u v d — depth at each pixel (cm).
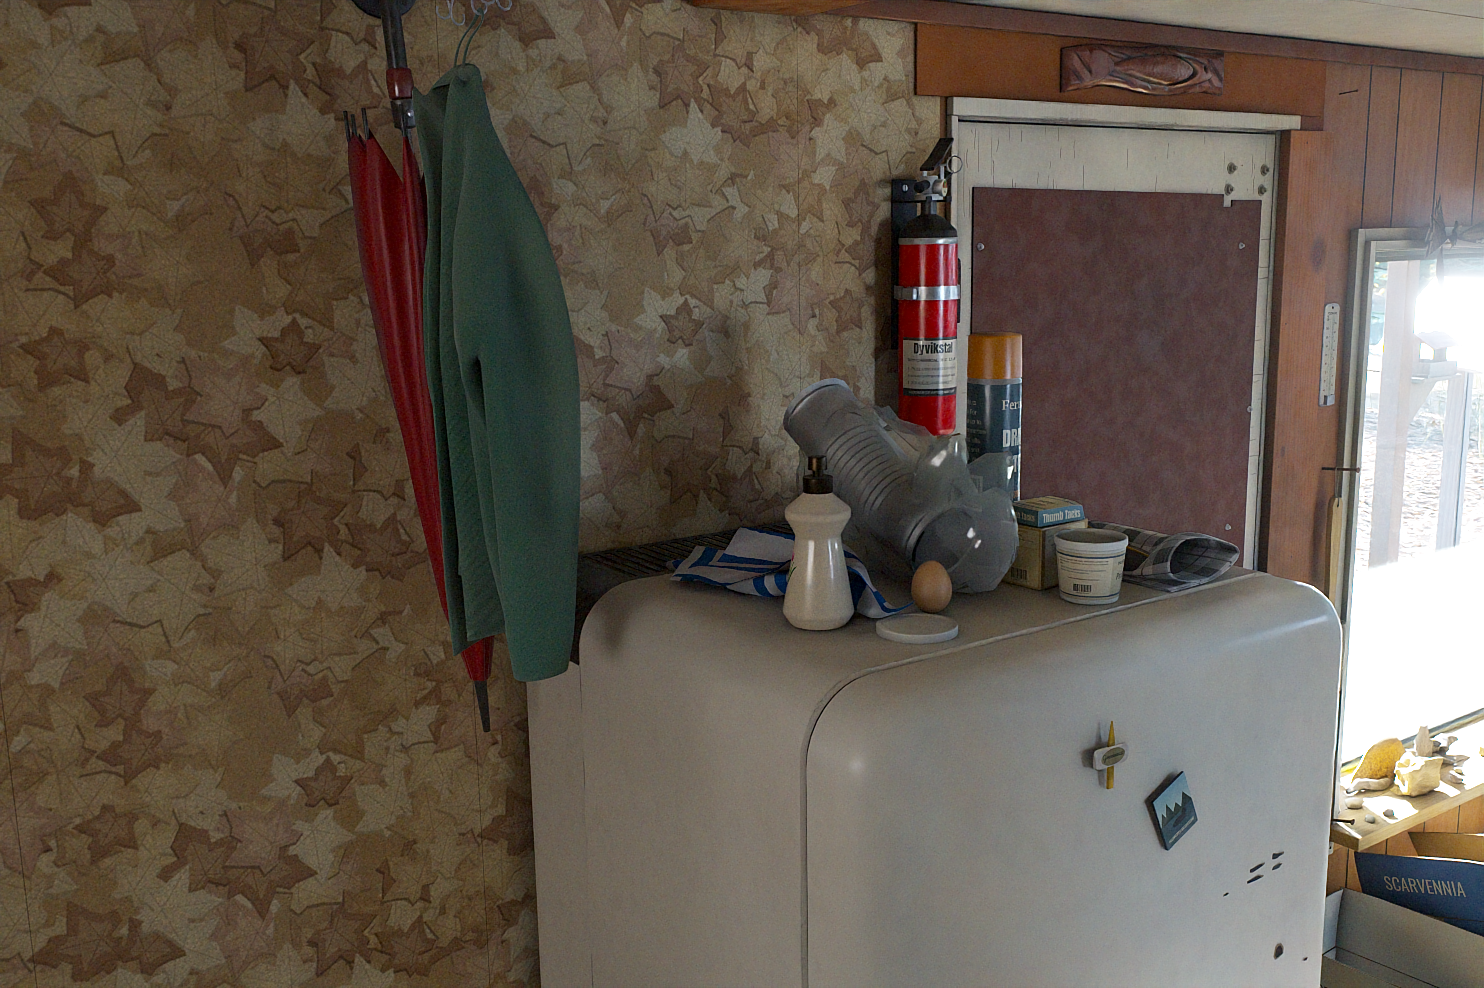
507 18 164.3
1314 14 220.7
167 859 155.4
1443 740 325.3
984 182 211.6
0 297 138.1
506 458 135.0
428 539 156.8
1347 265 269.1
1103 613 146.1
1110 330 232.1
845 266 198.6
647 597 155.8
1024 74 212.4
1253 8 213.5
